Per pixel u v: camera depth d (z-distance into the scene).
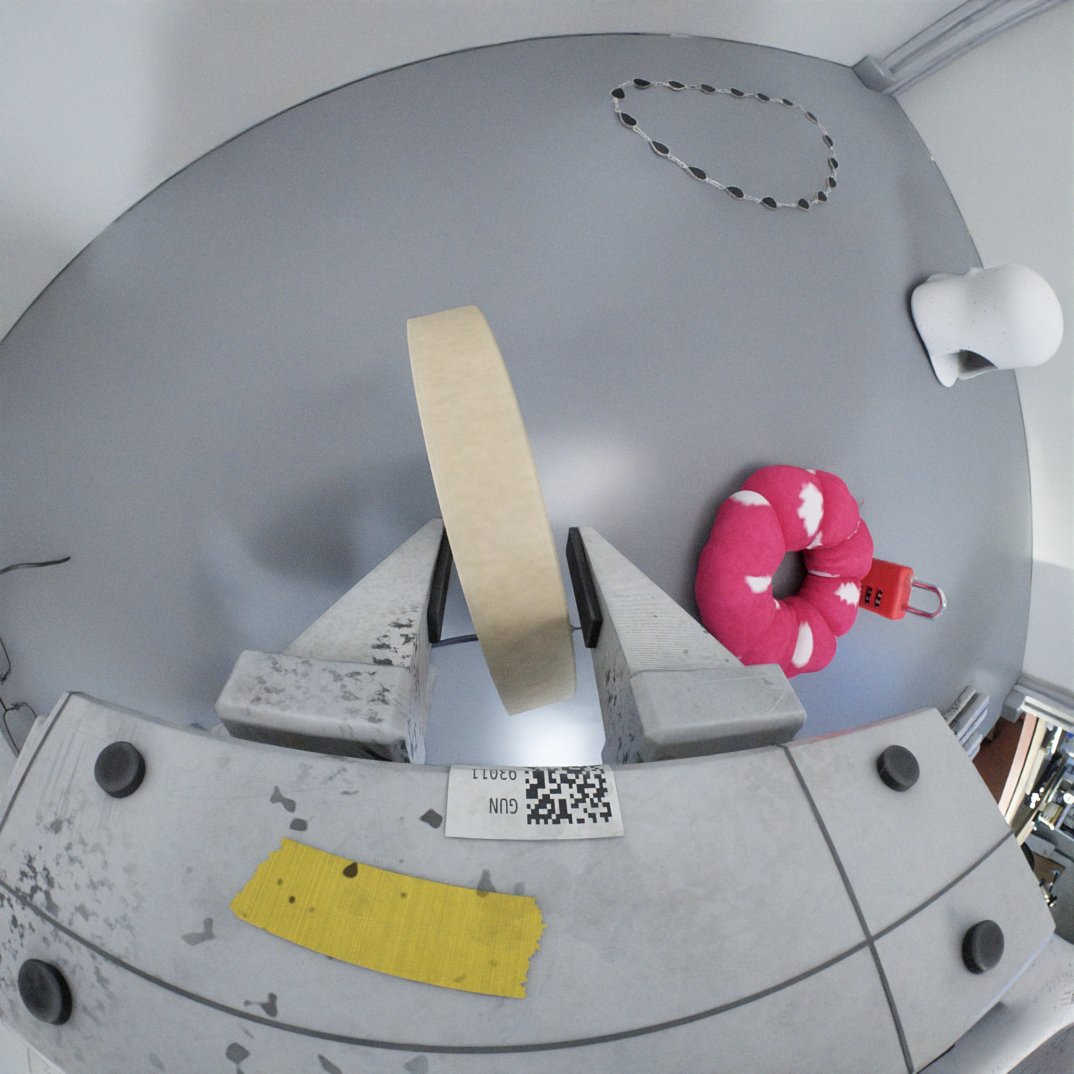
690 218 0.180
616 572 0.084
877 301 0.207
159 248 0.136
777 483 0.179
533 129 0.160
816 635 0.188
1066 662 0.253
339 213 0.154
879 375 0.214
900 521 0.232
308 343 0.162
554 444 0.187
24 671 0.147
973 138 0.145
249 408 0.162
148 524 0.159
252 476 0.167
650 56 0.158
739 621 0.179
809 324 0.200
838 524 0.180
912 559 0.240
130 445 0.151
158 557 0.162
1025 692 0.309
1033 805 0.708
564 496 0.191
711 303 0.189
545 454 0.187
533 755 0.209
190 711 0.175
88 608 0.156
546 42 0.148
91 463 0.147
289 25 0.081
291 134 0.139
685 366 0.192
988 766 1.042
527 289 0.175
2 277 0.083
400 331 0.169
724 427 0.200
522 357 0.179
